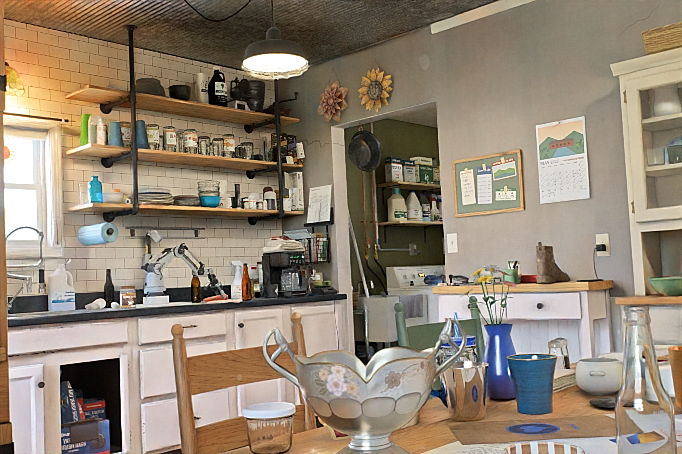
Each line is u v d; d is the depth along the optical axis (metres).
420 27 4.579
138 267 4.581
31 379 3.442
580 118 3.830
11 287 4.015
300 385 1.038
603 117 3.751
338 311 4.937
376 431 1.007
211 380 1.488
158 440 3.888
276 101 5.078
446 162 4.430
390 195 6.401
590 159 3.797
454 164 4.371
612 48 3.722
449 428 1.290
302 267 5.307
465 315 4.000
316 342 4.781
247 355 1.569
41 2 3.882
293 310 4.648
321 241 5.058
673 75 3.197
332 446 1.199
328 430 1.247
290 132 5.413
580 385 1.564
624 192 3.671
